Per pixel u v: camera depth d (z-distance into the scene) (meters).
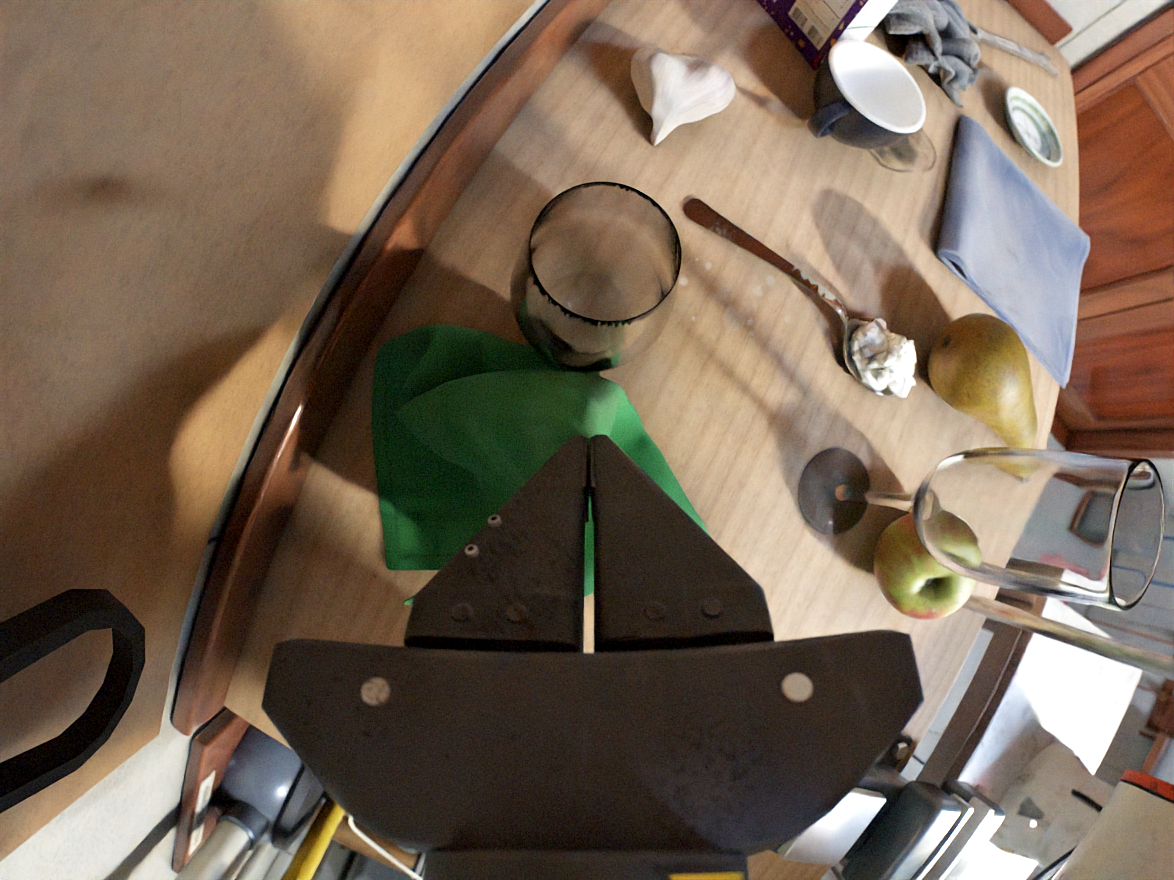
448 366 0.277
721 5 0.317
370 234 0.241
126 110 0.069
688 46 0.313
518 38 0.250
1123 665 0.370
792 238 0.316
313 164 0.152
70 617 0.081
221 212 0.122
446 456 0.266
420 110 0.197
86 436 0.103
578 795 0.068
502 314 0.297
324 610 0.284
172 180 0.096
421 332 0.280
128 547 0.139
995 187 0.333
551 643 0.100
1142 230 0.579
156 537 0.156
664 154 0.309
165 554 0.166
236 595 0.243
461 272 0.296
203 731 0.274
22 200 0.054
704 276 0.309
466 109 0.246
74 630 0.082
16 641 0.062
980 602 0.296
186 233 0.112
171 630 0.186
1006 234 0.333
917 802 0.236
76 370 0.091
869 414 0.319
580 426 0.170
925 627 0.323
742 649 0.087
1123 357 0.906
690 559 0.114
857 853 0.249
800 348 0.315
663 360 0.306
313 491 0.285
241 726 0.325
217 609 0.229
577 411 0.183
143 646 0.118
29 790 0.059
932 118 0.334
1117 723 0.372
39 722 0.093
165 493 0.154
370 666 0.086
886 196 0.325
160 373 0.128
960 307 0.330
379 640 0.287
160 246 0.104
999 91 0.348
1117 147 0.490
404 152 0.207
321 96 0.133
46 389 0.082
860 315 0.320
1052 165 0.326
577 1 0.256
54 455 0.091
